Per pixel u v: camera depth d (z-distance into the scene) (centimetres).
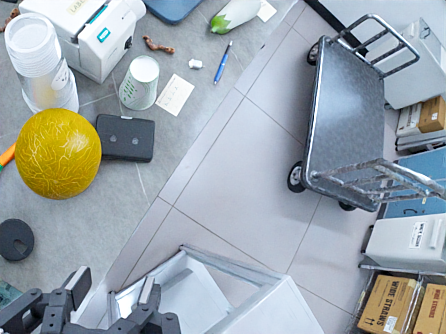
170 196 147.3
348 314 180.1
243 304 60.2
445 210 153.4
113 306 101.1
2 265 40.9
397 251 158.2
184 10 64.0
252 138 174.1
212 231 152.7
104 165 52.6
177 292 115.0
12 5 49.1
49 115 38.9
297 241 173.3
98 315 119.9
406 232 160.9
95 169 43.9
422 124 211.6
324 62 173.3
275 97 187.6
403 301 145.7
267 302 57.8
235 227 158.5
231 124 170.1
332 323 173.1
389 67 197.4
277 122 184.2
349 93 177.4
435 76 177.8
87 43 42.0
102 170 52.3
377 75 196.4
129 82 49.3
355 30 221.7
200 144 159.6
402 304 144.9
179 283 116.2
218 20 64.7
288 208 175.1
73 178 39.2
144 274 133.8
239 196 163.2
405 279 155.1
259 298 59.3
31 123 37.8
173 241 143.2
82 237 48.3
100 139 50.4
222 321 57.4
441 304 125.5
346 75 180.1
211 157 160.8
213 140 163.3
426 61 172.9
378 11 194.5
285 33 204.5
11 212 43.5
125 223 52.2
